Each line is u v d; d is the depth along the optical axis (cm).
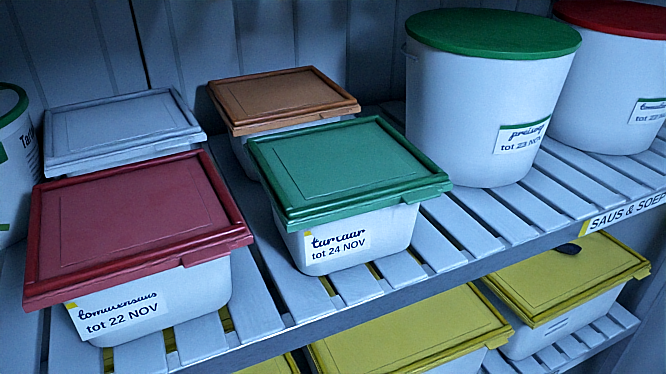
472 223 57.4
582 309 86.6
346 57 82.4
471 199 61.8
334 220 42.7
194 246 37.7
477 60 52.9
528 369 85.5
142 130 55.5
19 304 45.8
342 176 47.0
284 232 51.5
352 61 83.5
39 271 35.3
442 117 59.7
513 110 56.1
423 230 56.2
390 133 54.7
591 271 85.7
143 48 66.9
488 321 75.9
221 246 38.3
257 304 46.2
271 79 70.5
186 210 42.0
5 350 41.1
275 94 65.1
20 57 60.5
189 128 54.8
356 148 51.9
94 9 61.4
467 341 71.9
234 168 68.2
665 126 86.7
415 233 55.8
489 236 55.3
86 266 35.9
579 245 92.0
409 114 66.1
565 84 70.8
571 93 70.4
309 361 83.5
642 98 65.4
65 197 43.6
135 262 35.8
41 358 87.7
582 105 69.8
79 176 45.7
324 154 50.7
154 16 65.3
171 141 53.8
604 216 61.0
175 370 40.3
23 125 51.7
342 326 47.7
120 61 66.4
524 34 57.9
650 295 92.2
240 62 74.4
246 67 75.4
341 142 53.1
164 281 39.7
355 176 47.0
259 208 59.9
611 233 103.7
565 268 86.5
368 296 47.3
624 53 62.5
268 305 46.1
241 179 65.7
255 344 43.1
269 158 50.2
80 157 49.8
